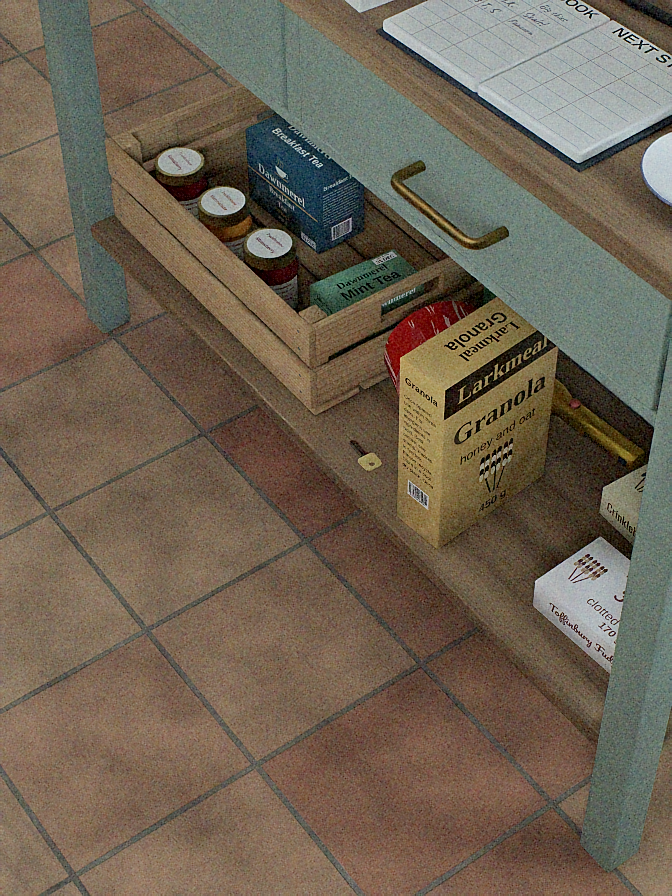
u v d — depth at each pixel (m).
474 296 1.997
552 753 1.860
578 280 1.317
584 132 1.288
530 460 1.844
